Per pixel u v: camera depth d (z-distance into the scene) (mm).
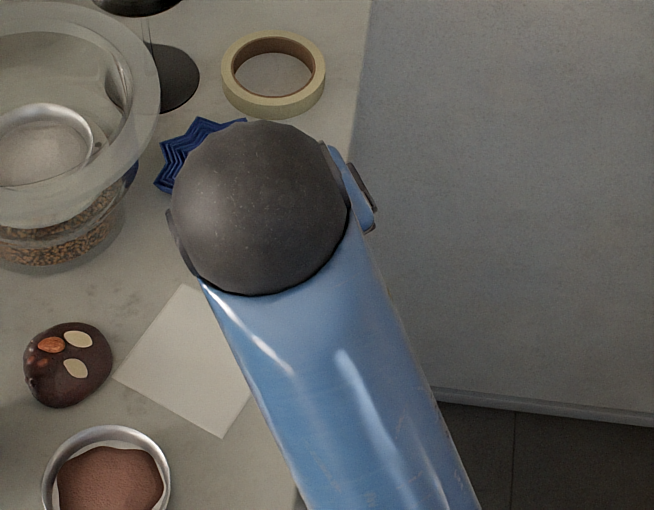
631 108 1262
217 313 482
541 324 1652
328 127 1001
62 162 888
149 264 915
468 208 1452
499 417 1847
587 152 1333
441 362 1780
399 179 1424
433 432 496
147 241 927
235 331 477
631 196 1387
